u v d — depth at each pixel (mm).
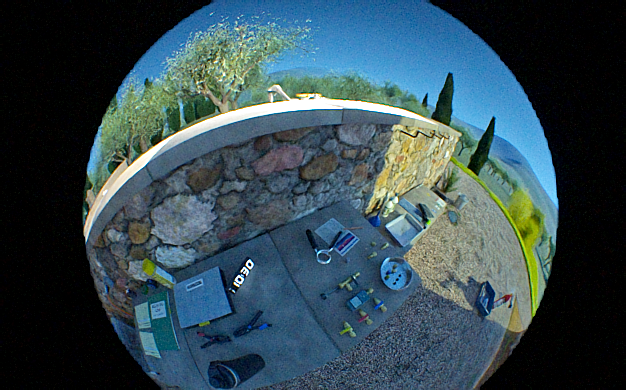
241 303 430
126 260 209
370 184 930
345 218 742
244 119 302
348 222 725
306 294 482
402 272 531
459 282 1146
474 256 1367
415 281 509
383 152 771
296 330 388
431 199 1420
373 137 646
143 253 284
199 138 259
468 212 2045
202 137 263
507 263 1092
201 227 433
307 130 455
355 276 521
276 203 596
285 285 501
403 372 592
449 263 1343
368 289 482
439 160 1652
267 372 260
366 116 501
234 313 385
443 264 1341
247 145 385
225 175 410
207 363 214
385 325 963
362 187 890
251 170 449
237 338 333
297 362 304
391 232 1029
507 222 1911
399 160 942
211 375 99
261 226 645
